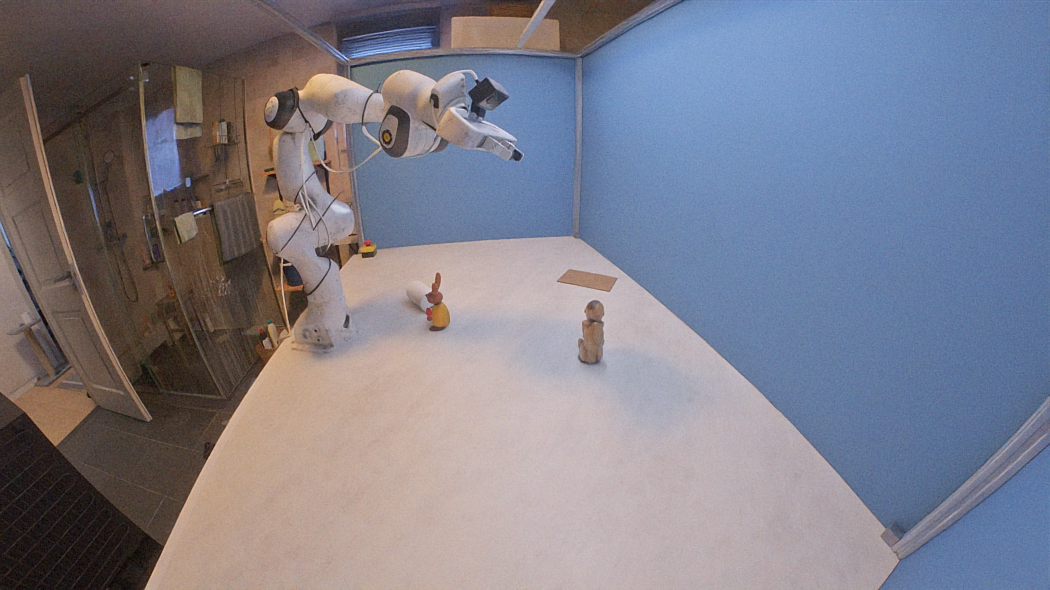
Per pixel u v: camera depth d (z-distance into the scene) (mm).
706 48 616
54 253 578
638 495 441
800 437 475
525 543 380
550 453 536
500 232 1780
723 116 642
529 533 395
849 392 376
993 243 117
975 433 126
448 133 459
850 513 284
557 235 1843
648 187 1065
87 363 871
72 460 616
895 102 214
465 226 1732
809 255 475
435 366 772
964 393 153
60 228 557
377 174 1527
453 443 558
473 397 674
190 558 233
